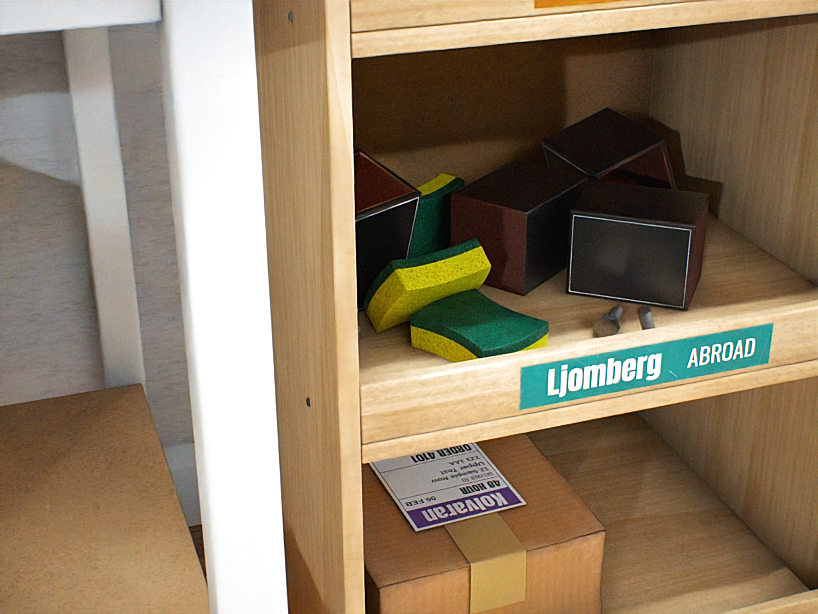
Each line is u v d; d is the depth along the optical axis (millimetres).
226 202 551
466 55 1234
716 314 1051
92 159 1102
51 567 954
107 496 1035
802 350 973
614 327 1006
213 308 569
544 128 1295
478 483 1117
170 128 547
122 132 1185
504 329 970
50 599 921
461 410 892
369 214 992
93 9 506
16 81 1135
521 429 917
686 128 1263
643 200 1070
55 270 1219
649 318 964
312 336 901
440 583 1016
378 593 1000
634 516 1279
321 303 860
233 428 598
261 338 584
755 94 1143
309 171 837
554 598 1069
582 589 1077
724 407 1274
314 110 801
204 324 571
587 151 1176
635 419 1443
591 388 921
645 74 1307
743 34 1147
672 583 1186
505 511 1084
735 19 834
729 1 827
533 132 1293
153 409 1314
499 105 1268
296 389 981
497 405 901
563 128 1302
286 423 1039
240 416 597
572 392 917
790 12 846
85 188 1111
